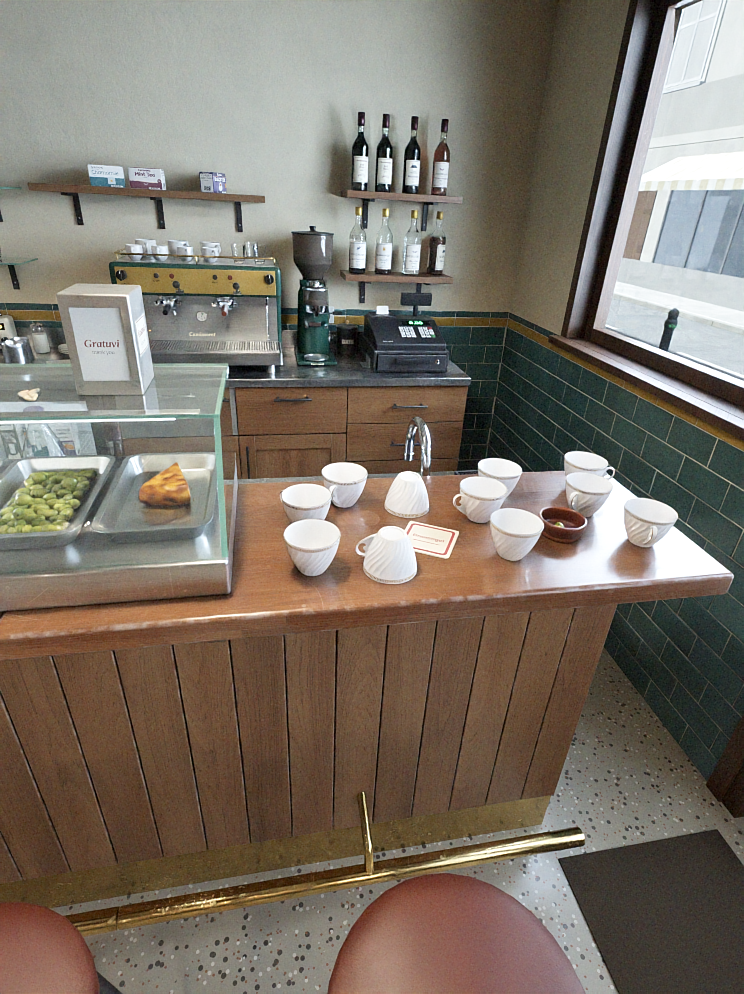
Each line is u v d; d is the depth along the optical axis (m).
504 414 3.156
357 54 2.360
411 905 0.746
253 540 0.939
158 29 2.203
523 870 1.510
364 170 2.457
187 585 0.785
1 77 2.184
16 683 1.009
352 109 2.452
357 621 0.812
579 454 1.189
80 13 2.138
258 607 0.787
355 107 2.450
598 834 1.608
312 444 2.588
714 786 1.727
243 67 2.310
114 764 1.157
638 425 2.019
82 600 0.765
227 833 1.344
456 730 1.317
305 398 2.474
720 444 1.656
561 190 2.454
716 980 1.309
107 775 1.169
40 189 2.218
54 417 0.724
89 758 1.135
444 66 2.439
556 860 1.538
